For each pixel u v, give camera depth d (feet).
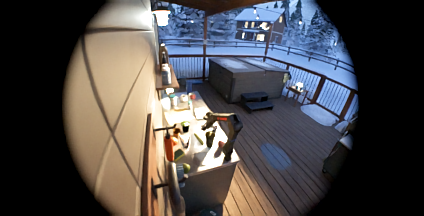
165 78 3.696
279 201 5.033
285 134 8.938
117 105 0.740
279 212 4.623
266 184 5.751
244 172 6.304
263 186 5.666
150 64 2.936
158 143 2.621
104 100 0.577
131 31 1.239
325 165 5.927
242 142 8.116
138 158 1.021
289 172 6.298
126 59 1.018
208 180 3.550
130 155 0.841
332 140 8.415
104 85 0.591
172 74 4.751
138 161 1.004
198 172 3.184
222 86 13.236
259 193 5.378
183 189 3.394
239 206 4.896
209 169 3.271
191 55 15.478
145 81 1.953
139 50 1.651
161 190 1.900
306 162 6.827
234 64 13.255
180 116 5.151
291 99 14.156
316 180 5.791
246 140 8.286
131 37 1.231
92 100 0.475
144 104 1.655
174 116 5.134
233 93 11.883
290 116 11.044
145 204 0.826
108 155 0.545
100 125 0.518
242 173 6.255
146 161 1.145
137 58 1.484
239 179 5.968
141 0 1.939
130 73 1.116
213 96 13.693
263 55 18.746
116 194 0.527
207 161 3.441
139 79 1.505
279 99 13.951
